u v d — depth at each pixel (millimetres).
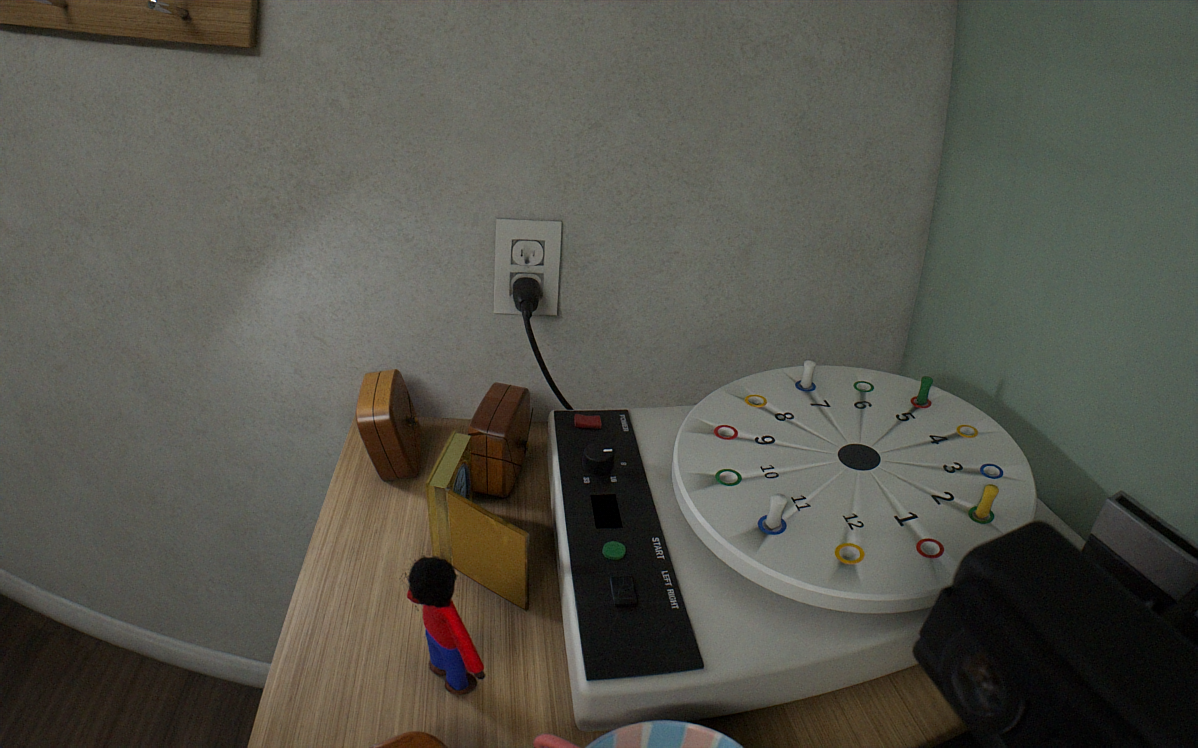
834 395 565
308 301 615
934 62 715
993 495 357
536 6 641
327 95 611
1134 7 451
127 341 578
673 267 676
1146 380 369
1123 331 408
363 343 626
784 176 691
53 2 516
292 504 616
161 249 585
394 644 320
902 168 715
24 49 547
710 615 326
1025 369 515
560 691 299
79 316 566
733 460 465
